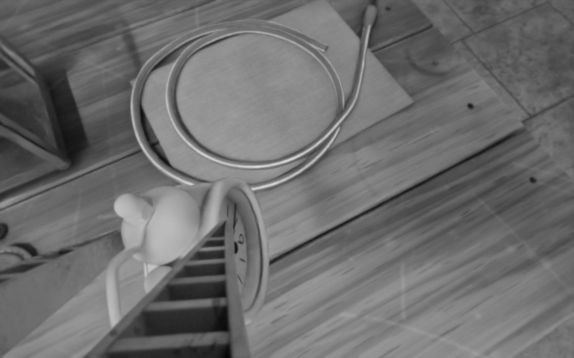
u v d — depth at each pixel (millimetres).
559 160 1229
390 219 266
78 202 270
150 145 293
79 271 76
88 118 300
